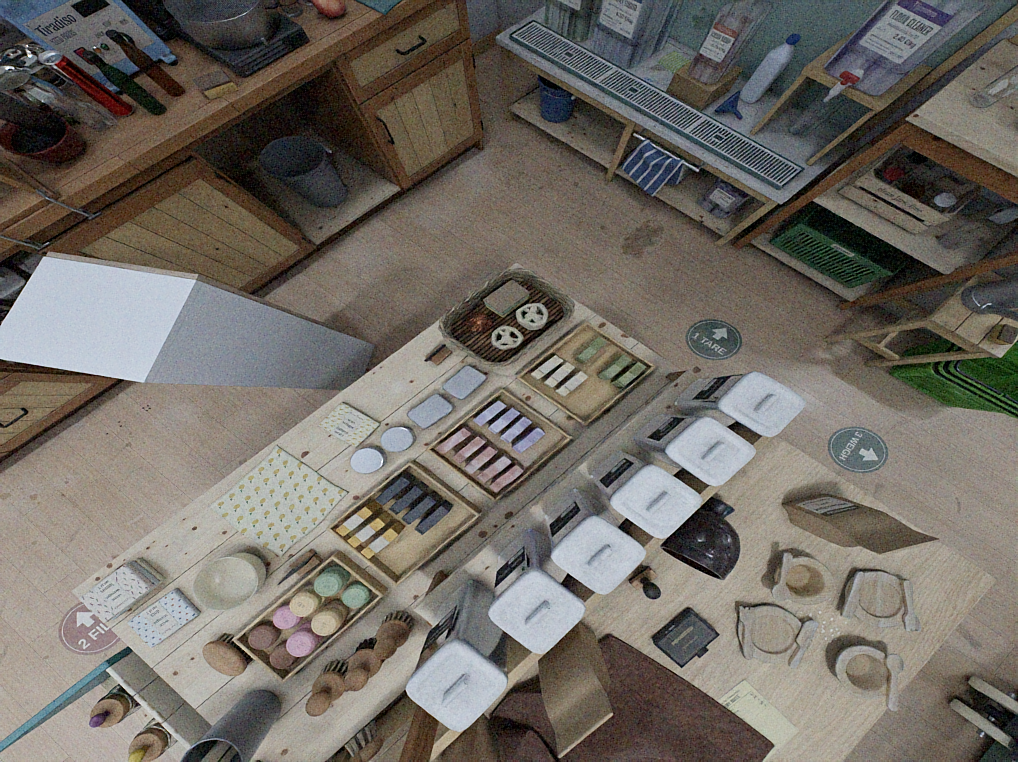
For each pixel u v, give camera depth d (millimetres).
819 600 658
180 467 1559
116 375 699
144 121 955
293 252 1606
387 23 1067
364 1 1043
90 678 717
